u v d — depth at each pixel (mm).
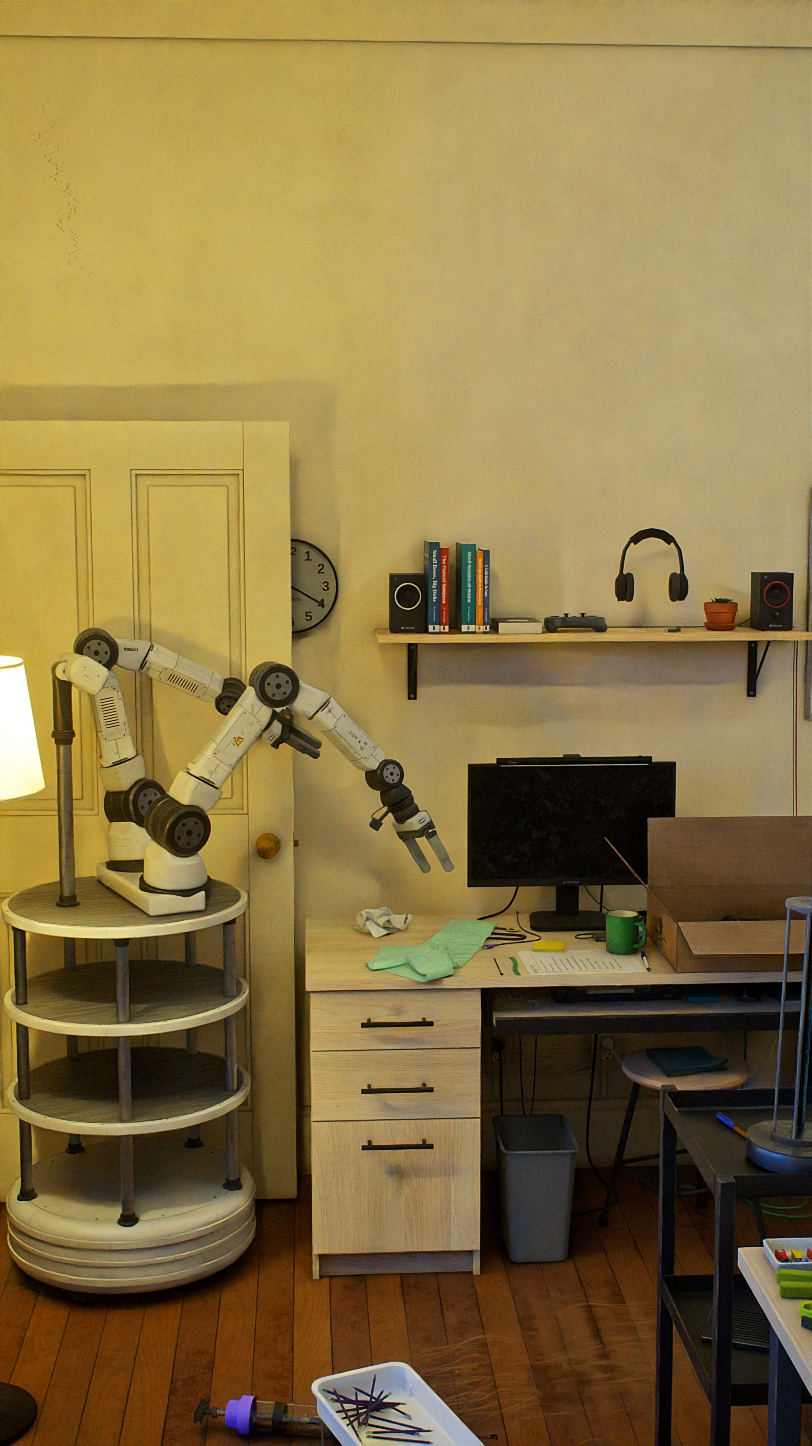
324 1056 4073
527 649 4679
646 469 4638
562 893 4598
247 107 4459
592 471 4630
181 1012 4012
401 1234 4139
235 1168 4189
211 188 4478
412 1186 4126
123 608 4407
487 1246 4342
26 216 4458
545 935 4448
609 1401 3597
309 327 4537
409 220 4519
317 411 4565
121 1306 4022
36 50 4409
